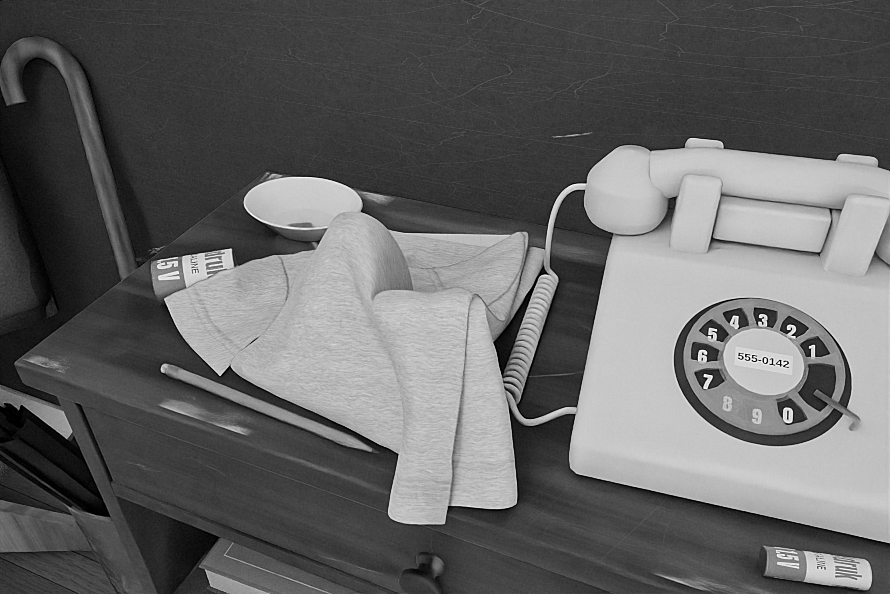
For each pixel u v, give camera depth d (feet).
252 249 2.073
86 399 1.664
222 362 1.677
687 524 1.322
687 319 1.456
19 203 2.869
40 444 2.348
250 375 1.596
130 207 3.030
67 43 2.662
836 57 1.718
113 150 2.880
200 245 2.095
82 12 2.553
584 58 1.952
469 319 1.282
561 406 1.562
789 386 1.326
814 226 1.498
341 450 1.477
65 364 1.701
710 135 1.932
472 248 2.005
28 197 3.270
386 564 1.626
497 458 1.315
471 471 1.341
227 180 2.724
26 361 1.712
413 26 2.094
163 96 2.619
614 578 1.266
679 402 1.363
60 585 4.026
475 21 2.014
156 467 1.805
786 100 1.812
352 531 1.606
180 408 1.580
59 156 3.030
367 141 2.377
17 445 2.263
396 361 1.329
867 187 1.441
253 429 1.527
